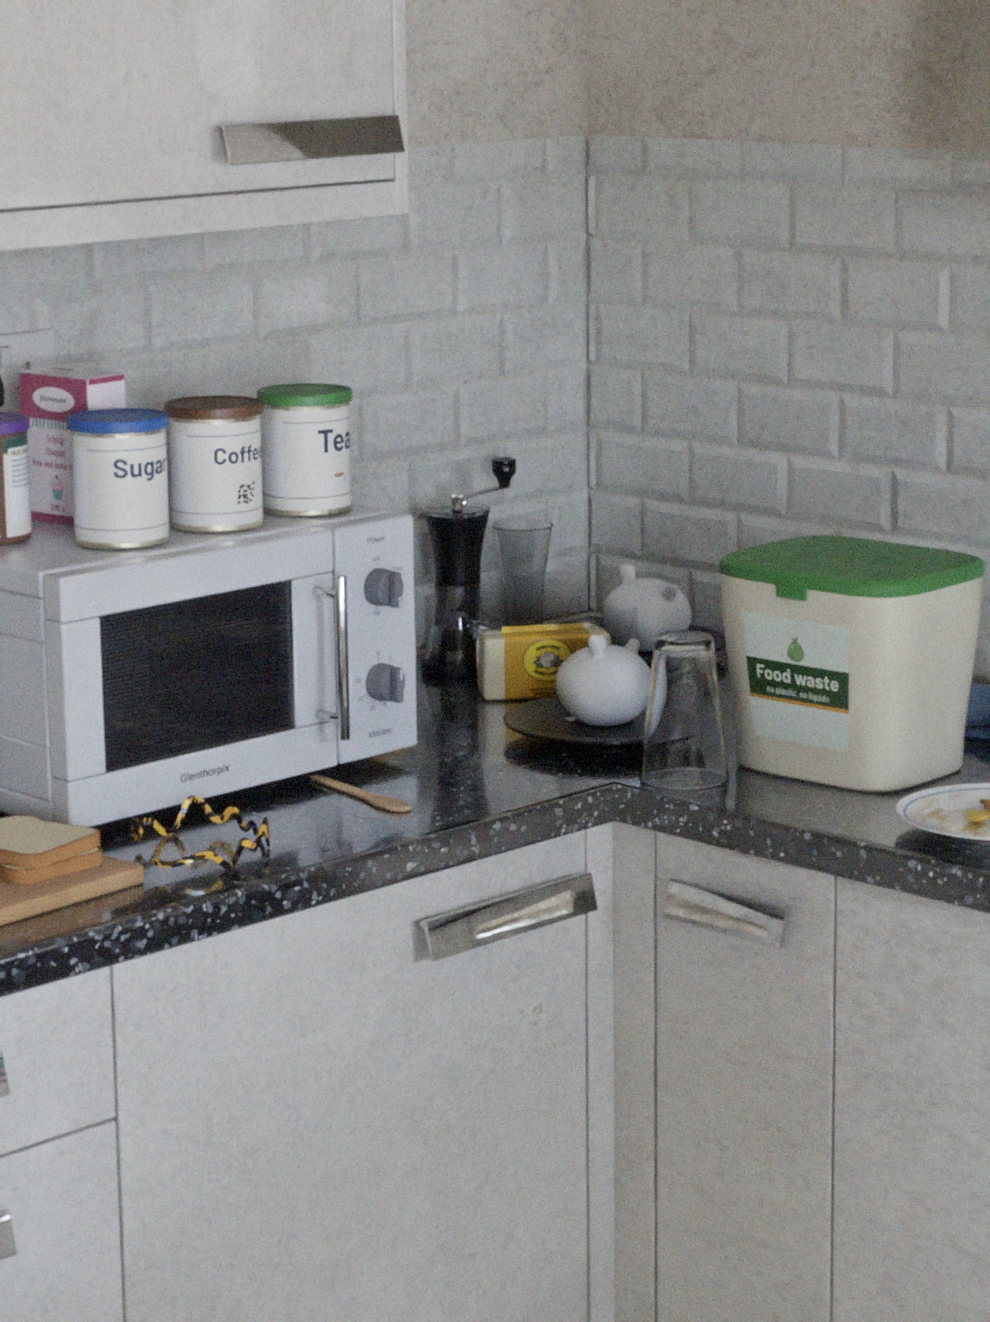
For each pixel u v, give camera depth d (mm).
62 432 3196
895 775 3165
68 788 3004
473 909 3083
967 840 2989
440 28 3710
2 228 2926
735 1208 3209
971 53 3488
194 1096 2894
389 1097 3072
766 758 3240
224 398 3210
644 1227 3306
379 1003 3044
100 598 2997
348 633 3227
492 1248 3207
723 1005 3176
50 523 3231
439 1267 3156
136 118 3016
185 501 3162
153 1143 2868
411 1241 3123
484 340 3822
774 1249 3180
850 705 3152
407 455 3765
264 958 2931
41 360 3355
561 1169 3264
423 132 3714
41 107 2938
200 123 3071
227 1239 2949
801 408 3727
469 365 3811
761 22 3688
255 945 2920
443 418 3793
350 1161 3047
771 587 3182
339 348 3660
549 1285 3276
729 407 3806
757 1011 3145
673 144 3803
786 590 3161
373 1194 3076
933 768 3205
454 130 3749
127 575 3015
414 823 3080
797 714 3198
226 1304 2960
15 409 3341
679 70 3787
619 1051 3291
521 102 3819
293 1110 2984
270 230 3563
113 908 2820
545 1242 3262
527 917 3130
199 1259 2928
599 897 3244
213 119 3081
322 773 3271
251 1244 2971
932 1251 3034
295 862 2954
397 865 3006
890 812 3099
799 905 3083
